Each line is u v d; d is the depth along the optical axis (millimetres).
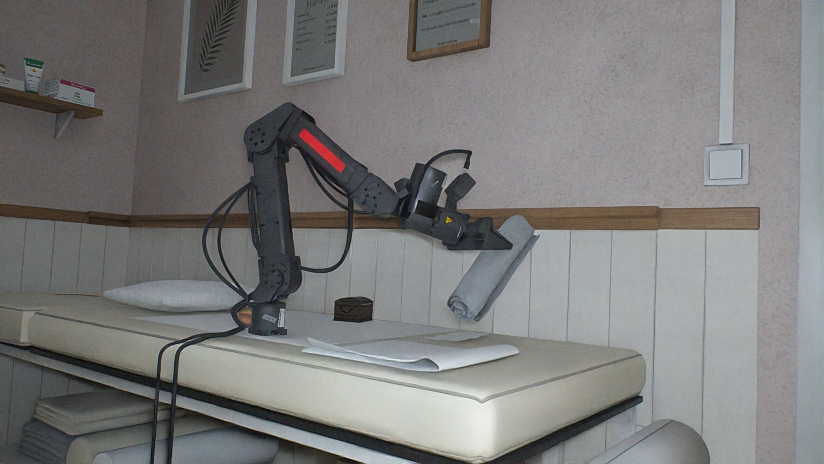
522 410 780
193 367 1042
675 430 1056
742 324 1184
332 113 1890
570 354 1093
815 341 1105
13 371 2189
